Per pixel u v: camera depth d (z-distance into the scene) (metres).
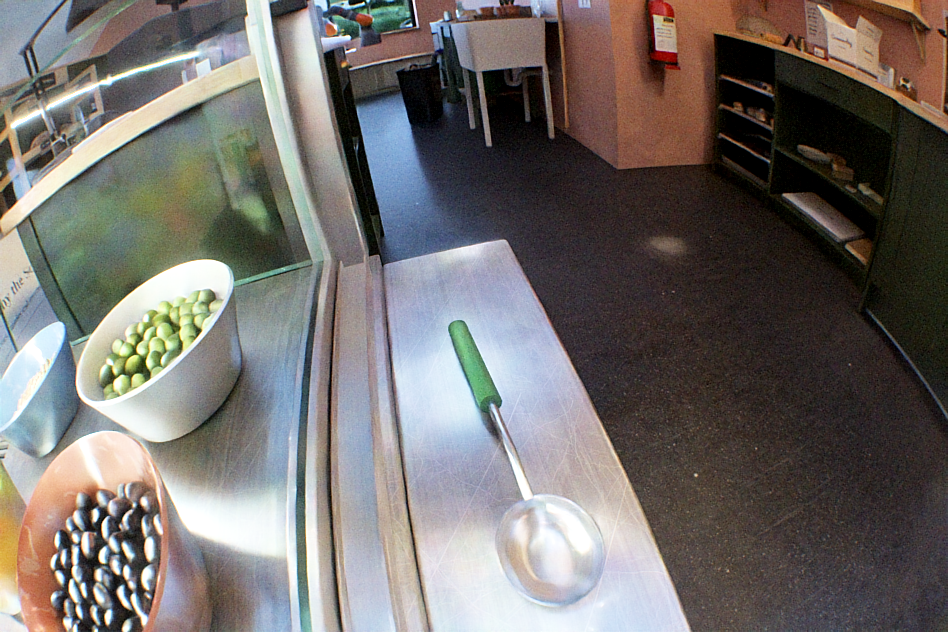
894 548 0.535
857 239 1.395
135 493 0.189
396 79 5.024
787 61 1.187
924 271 0.772
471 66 2.335
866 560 0.560
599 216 1.815
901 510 0.600
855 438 0.824
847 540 0.627
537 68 2.864
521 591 0.197
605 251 1.605
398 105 4.206
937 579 0.377
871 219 1.350
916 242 0.784
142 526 0.176
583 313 1.357
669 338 1.229
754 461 0.877
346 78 1.341
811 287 1.319
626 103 1.966
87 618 0.119
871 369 0.975
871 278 1.069
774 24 1.430
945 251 0.643
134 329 0.319
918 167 0.667
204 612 0.163
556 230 1.754
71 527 0.166
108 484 0.204
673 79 1.889
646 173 2.155
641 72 1.854
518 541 0.229
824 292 1.288
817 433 0.879
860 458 0.774
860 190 1.204
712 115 2.048
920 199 0.707
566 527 0.231
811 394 0.976
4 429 0.203
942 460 0.621
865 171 1.285
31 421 0.235
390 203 2.150
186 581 0.152
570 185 2.084
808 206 1.578
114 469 0.203
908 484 0.641
